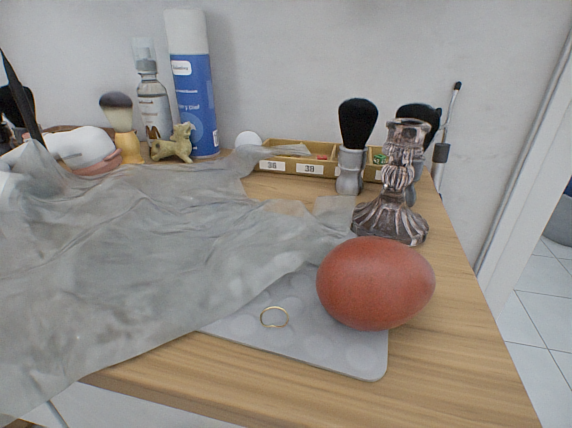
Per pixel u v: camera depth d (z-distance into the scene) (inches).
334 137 19.35
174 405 7.02
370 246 7.09
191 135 18.27
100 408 9.64
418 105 11.83
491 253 20.04
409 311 6.83
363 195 14.72
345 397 6.51
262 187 15.45
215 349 7.49
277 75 18.31
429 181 16.17
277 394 6.55
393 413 6.23
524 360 41.29
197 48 16.15
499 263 20.48
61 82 21.92
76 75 21.38
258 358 7.28
